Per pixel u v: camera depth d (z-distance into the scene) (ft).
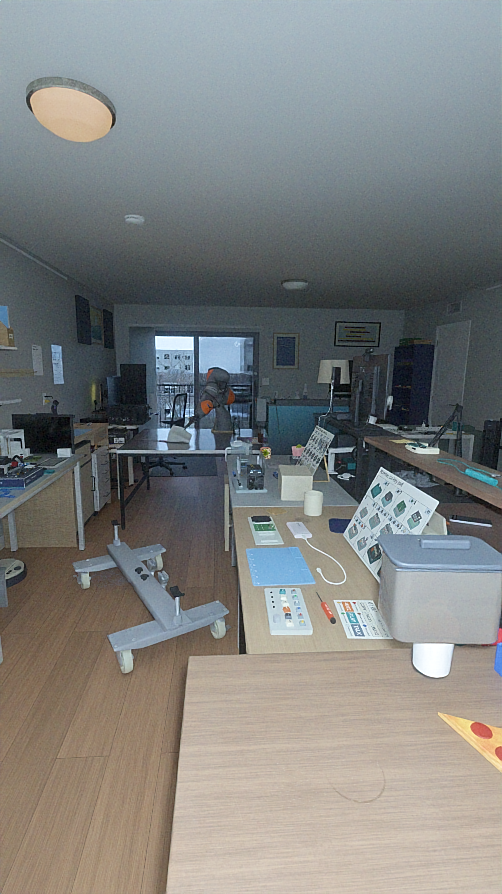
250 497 6.952
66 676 6.431
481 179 7.509
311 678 2.259
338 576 4.330
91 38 4.389
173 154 6.756
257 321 23.470
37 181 7.802
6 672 6.500
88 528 12.328
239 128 6.003
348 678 2.262
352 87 5.103
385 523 4.493
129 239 11.277
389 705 2.083
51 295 14.192
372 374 7.266
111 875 3.920
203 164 7.076
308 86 5.095
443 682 2.241
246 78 4.967
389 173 7.321
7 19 4.161
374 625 3.502
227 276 15.672
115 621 7.836
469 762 1.784
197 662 2.371
